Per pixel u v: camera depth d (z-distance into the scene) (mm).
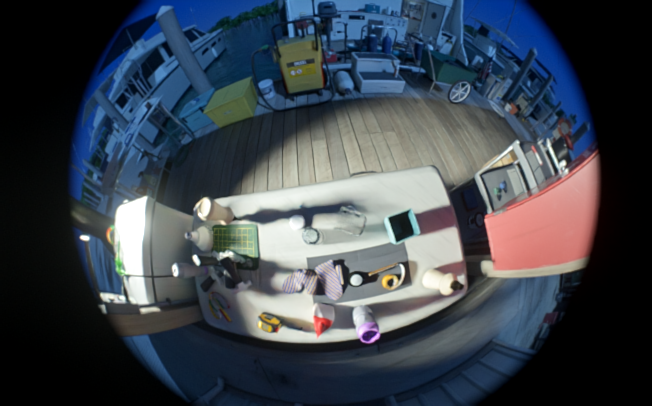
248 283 394
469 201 938
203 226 471
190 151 1474
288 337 329
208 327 614
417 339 563
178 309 238
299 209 518
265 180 1272
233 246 461
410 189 532
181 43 748
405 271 418
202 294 368
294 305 386
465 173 1233
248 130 1549
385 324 345
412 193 526
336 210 513
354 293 400
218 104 1293
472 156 1318
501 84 1525
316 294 402
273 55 1161
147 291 158
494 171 688
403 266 426
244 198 543
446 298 355
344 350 586
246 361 533
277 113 1632
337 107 1620
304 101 1697
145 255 232
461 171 1244
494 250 305
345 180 571
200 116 1501
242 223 500
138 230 252
